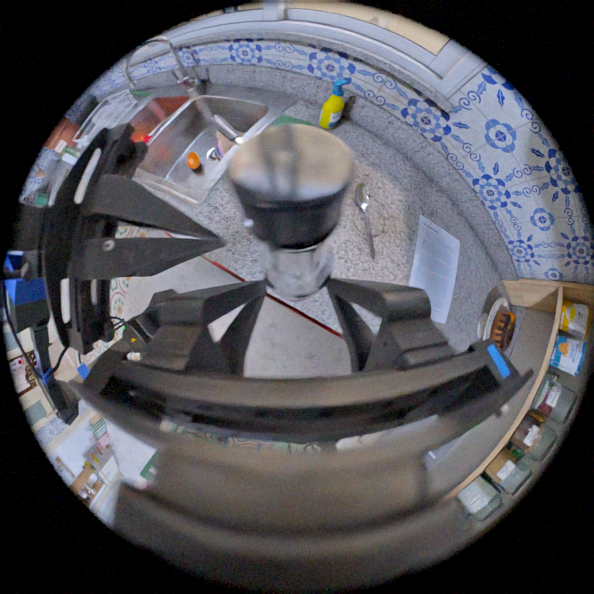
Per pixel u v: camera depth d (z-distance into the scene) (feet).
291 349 1.675
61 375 2.365
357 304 0.243
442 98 0.398
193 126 1.290
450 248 1.392
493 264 1.500
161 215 0.187
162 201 0.182
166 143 1.163
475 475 0.579
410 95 0.579
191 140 1.454
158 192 1.091
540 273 0.794
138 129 1.062
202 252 0.263
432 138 0.868
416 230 1.337
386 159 1.233
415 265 1.373
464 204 1.226
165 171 1.466
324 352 1.708
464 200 1.182
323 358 1.716
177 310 0.165
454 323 1.502
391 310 0.165
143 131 1.174
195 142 1.507
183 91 0.850
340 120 1.145
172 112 1.189
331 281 0.370
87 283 0.201
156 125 1.295
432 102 0.520
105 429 4.040
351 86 0.759
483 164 0.684
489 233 1.221
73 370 3.304
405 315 0.166
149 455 4.598
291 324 1.645
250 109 1.139
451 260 1.408
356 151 1.205
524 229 0.739
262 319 1.616
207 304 0.175
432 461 1.593
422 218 1.328
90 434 2.970
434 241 1.366
